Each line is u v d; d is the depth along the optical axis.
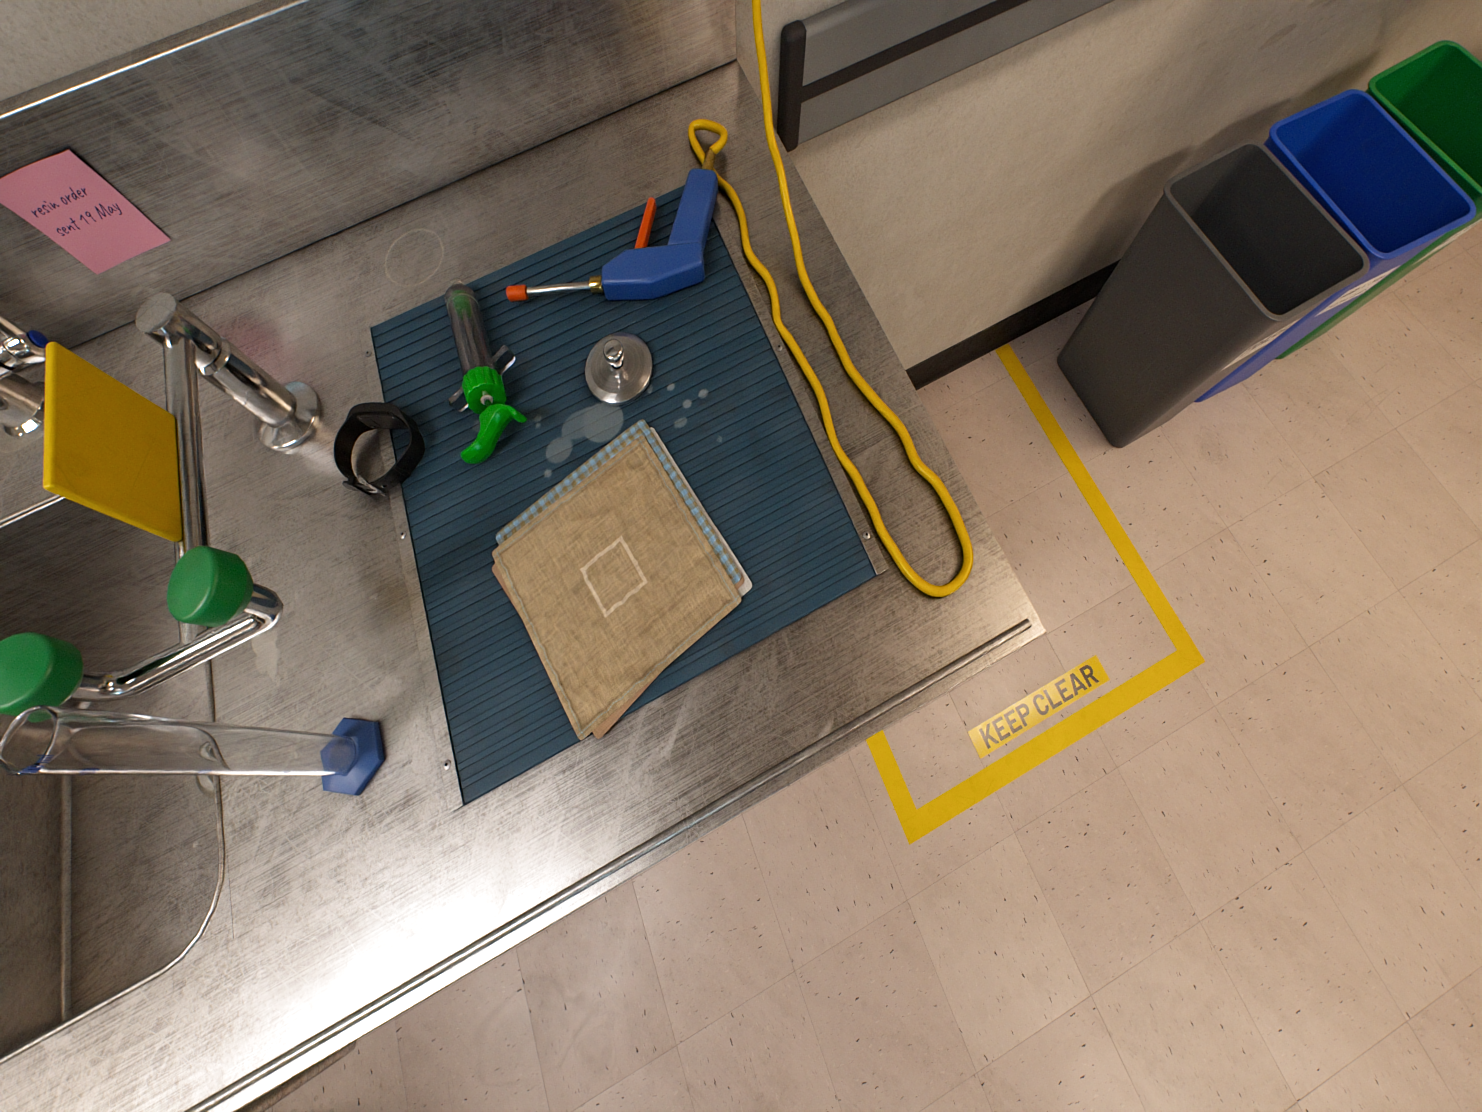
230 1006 0.358
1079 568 1.343
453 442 0.467
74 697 0.296
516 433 0.467
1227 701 1.240
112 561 0.545
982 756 1.230
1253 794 1.184
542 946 1.162
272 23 0.416
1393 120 1.102
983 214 1.043
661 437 0.459
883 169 0.839
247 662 0.424
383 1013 0.353
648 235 0.507
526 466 0.456
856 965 1.127
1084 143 1.015
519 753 0.390
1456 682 1.230
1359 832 1.154
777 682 0.402
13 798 0.596
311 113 0.467
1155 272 1.155
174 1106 0.344
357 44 0.446
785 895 1.169
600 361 0.473
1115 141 1.053
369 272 0.531
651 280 0.478
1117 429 1.391
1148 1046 1.067
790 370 0.470
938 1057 1.077
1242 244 1.180
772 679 0.403
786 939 1.146
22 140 0.404
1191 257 1.077
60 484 0.275
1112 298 1.273
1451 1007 1.063
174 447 0.351
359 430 0.468
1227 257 1.214
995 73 0.793
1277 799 1.179
